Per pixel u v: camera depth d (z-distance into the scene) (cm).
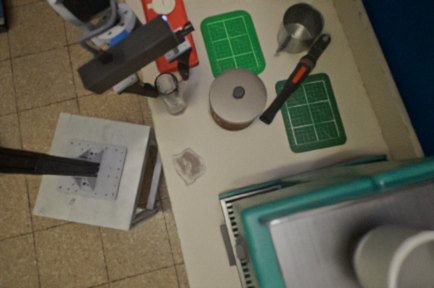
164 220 134.0
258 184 45.1
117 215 88.8
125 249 131.6
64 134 94.0
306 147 49.1
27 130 142.9
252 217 18.2
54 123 143.5
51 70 149.1
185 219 47.2
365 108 50.7
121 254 131.2
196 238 46.6
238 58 52.4
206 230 46.8
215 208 47.5
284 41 47.6
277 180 43.9
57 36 152.9
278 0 55.0
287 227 17.8
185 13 52.2
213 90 42.2
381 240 13.8
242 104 41.8
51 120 143.8
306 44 49.0
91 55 150.6
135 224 95.4
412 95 44.4
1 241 132.7
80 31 153.4
